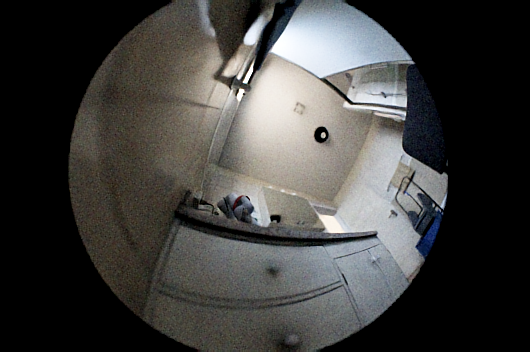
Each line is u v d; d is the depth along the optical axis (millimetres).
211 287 184
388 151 1485
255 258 306
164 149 170
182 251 234
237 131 1813
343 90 1649
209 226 342
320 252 396
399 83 490
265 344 71
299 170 2200
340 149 2125
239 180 1847
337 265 341
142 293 79
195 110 243
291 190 2284
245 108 1687
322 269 316
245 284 221
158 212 193
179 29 54
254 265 283
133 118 75
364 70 975
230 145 1887
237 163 2017
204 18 67
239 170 2070
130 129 76
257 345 68
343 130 1971
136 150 97
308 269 309
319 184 2390
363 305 141
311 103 1735
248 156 1991
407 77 161
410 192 918
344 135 2014
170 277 159
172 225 284
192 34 78
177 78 118
